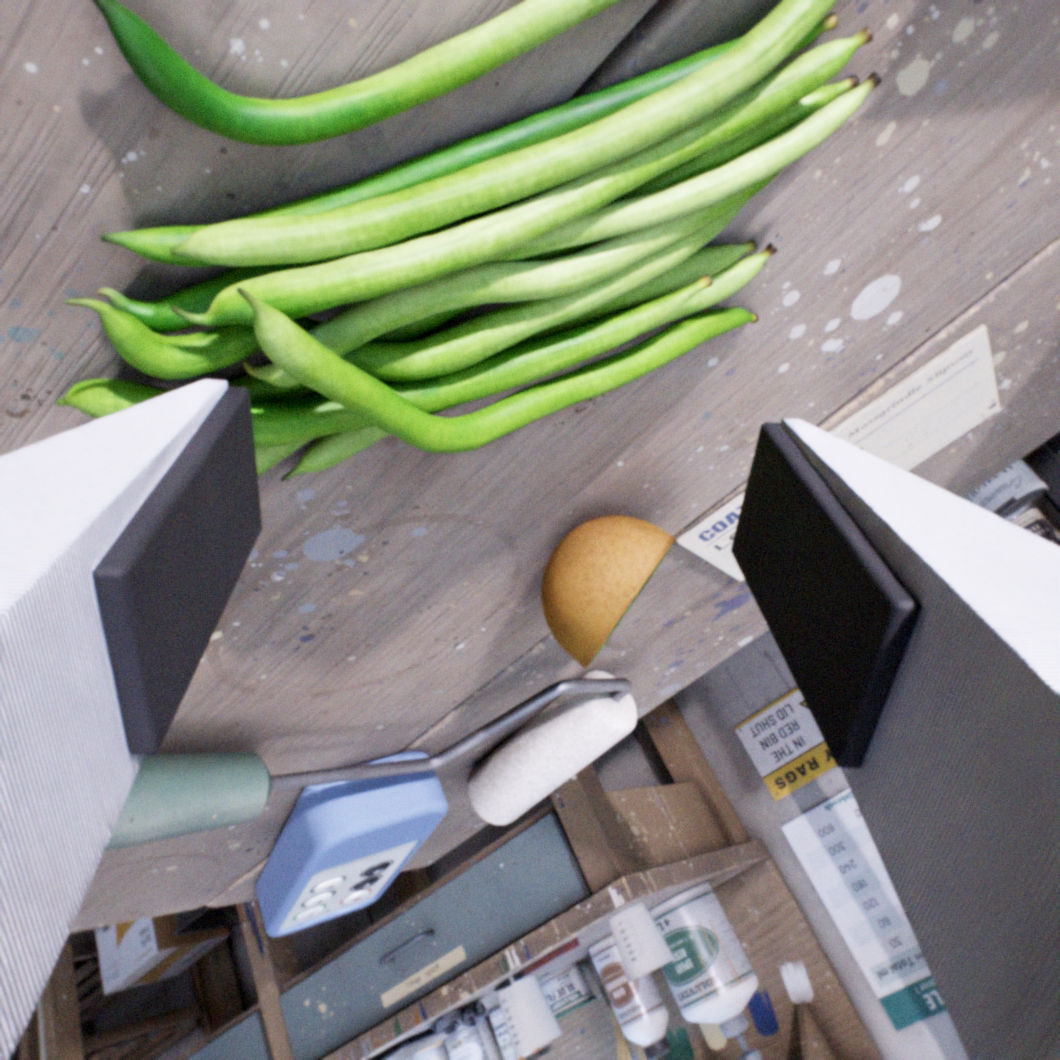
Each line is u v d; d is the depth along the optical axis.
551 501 0.264
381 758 0.383
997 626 0.050
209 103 0.123
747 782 1.929
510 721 0.359
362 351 0.164
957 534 0.062
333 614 0.264
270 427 0.165
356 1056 1.661
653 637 0.405
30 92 0.119
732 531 0.336
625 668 0.425
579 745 0.396
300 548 0.229
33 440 0.166
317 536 0.228
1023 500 1.461
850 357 0.270
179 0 0.118
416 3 0.131
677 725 1.967
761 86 0.158
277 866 0.406
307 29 0.127
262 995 1.886
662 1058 1.660
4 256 0.135
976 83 0.195
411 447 0.214
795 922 1.793
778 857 1.861
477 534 0.262
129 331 0.141
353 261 0.143
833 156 0.194
